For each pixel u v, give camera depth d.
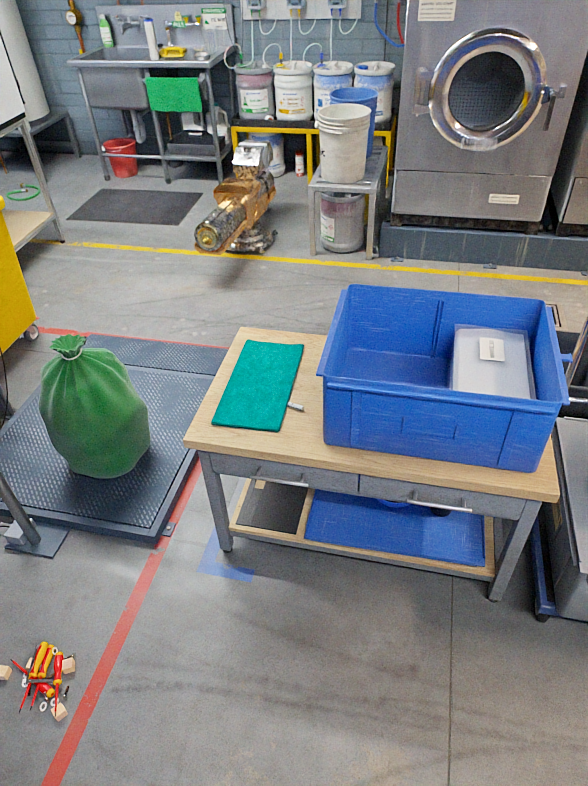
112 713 1.615
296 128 4.224
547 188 3.093
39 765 1.525
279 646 1.739
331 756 1.512
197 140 4.474
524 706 1.585
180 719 1.596
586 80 2.977
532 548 1.801
